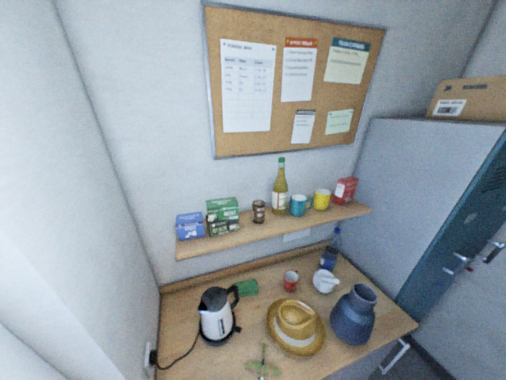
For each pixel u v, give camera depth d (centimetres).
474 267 110.6
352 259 121.7
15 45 31.8
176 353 78.4
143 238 84.6
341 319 76.2
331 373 72.4
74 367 41.1
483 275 107.6
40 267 29.3
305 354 76.9
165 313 93.5
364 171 103.3
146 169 71.4
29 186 29.8
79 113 49.0
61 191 37.1
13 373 31.0
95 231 47.1
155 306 88.5
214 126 71.3
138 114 62.5
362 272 115.7
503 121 67.5
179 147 71.7
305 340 78.6
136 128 64.2
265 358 76.4
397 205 89.6
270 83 70.6
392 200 91.5
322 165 99.8
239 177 86.4
